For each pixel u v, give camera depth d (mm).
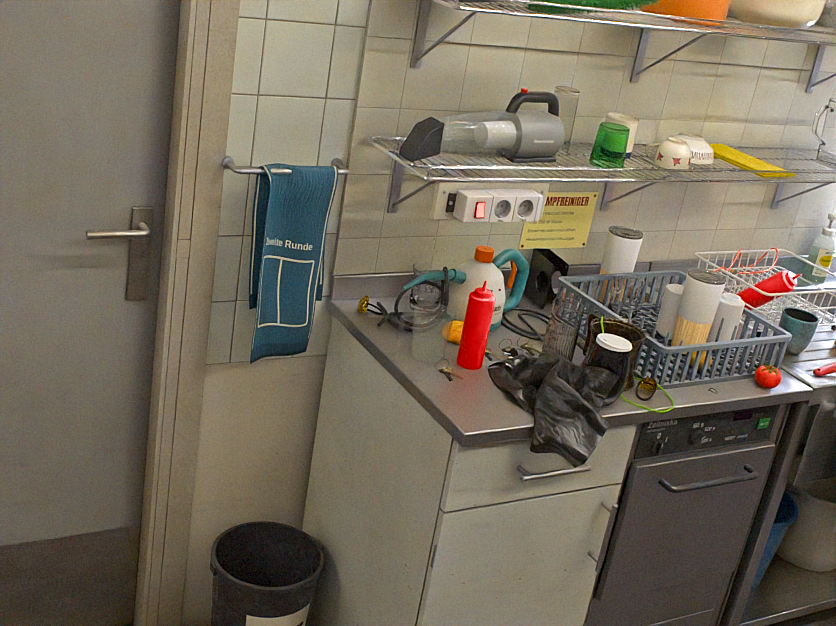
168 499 2557
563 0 2178
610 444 2290
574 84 2602
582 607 2476
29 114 2114
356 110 2358
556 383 2147
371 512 2411
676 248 2994
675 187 2897
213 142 2244
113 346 2402
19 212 2183
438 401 2148
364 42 2309
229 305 2423
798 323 2641
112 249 2308
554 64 2551
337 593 2590
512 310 2650
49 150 2161
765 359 2591
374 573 2414
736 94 2863
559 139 2389
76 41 2099
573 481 2283
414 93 2407
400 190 2488
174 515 2583
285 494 2725
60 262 2266
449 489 2121
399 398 2269
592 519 2364
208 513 2637
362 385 2415
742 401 2400
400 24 2321
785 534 3112
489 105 2513
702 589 2719
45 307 2291
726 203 3014
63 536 2541
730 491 2562
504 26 2445
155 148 2261
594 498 2338
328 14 2251
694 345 2370
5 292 2237
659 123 2778
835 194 3214
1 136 2106
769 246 3171
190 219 2292
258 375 2541
